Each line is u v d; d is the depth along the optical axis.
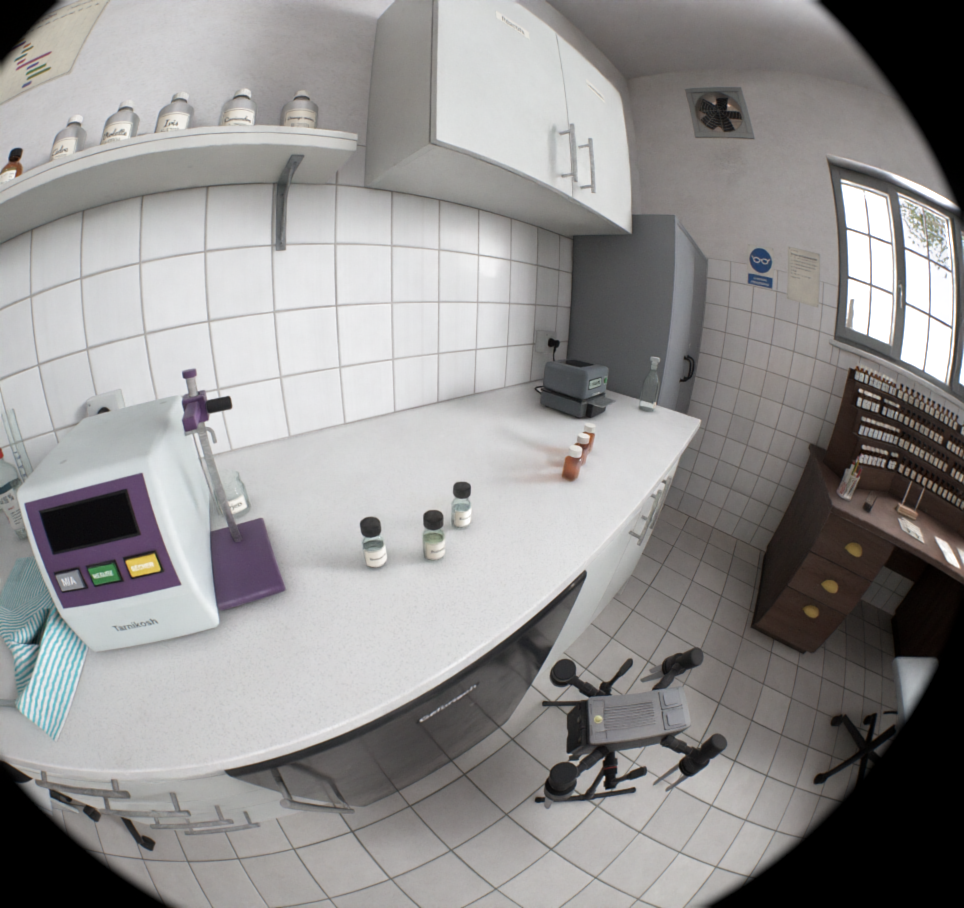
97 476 0.180
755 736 0.312
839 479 0.594
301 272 0.632
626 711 0.452
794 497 0.977
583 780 0.462
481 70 0.394
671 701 0.430
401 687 0.224
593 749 0.413
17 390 0.259
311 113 0.401
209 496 0.479
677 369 1.133
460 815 0.407
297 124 0.396
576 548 0.397
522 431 0.778
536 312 1.135
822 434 0.857
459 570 0.372
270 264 0.585
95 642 0.144
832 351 0.748
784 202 0.739
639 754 0.489
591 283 1.145
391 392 0.871
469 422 0.831
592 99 0.592
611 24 0.646
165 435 0.275
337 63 0.452
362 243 0.693
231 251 0.524
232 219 0.499
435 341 0.907
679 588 1.146
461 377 1.006
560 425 0.814
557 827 0.320
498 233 0.921
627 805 0.322
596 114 0.620
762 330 1.105
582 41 0.821
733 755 0.300
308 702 0.196
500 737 0.669
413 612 0.310
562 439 0.733
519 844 0.286
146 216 0.379
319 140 0.390
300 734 0.163
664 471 0.574
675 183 1.250
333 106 0.509
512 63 0.418
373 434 0.755
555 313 1.209
